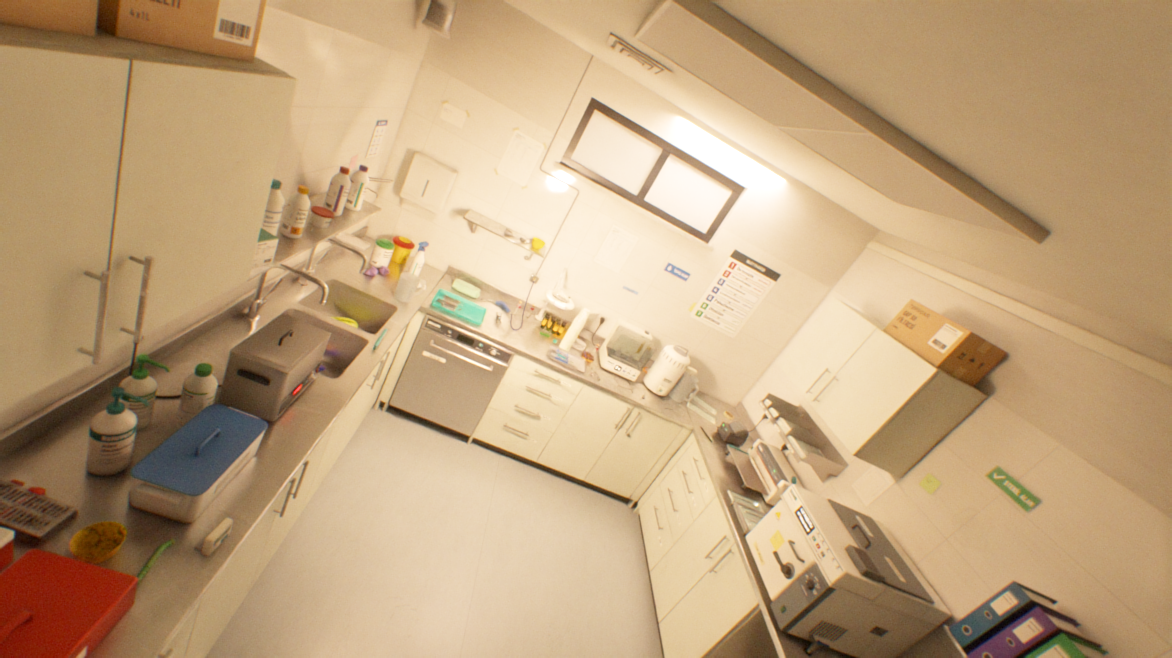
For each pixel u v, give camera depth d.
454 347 2.857
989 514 1.918
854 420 2.333
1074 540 1.655
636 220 3.144
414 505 2.627
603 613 2.630
